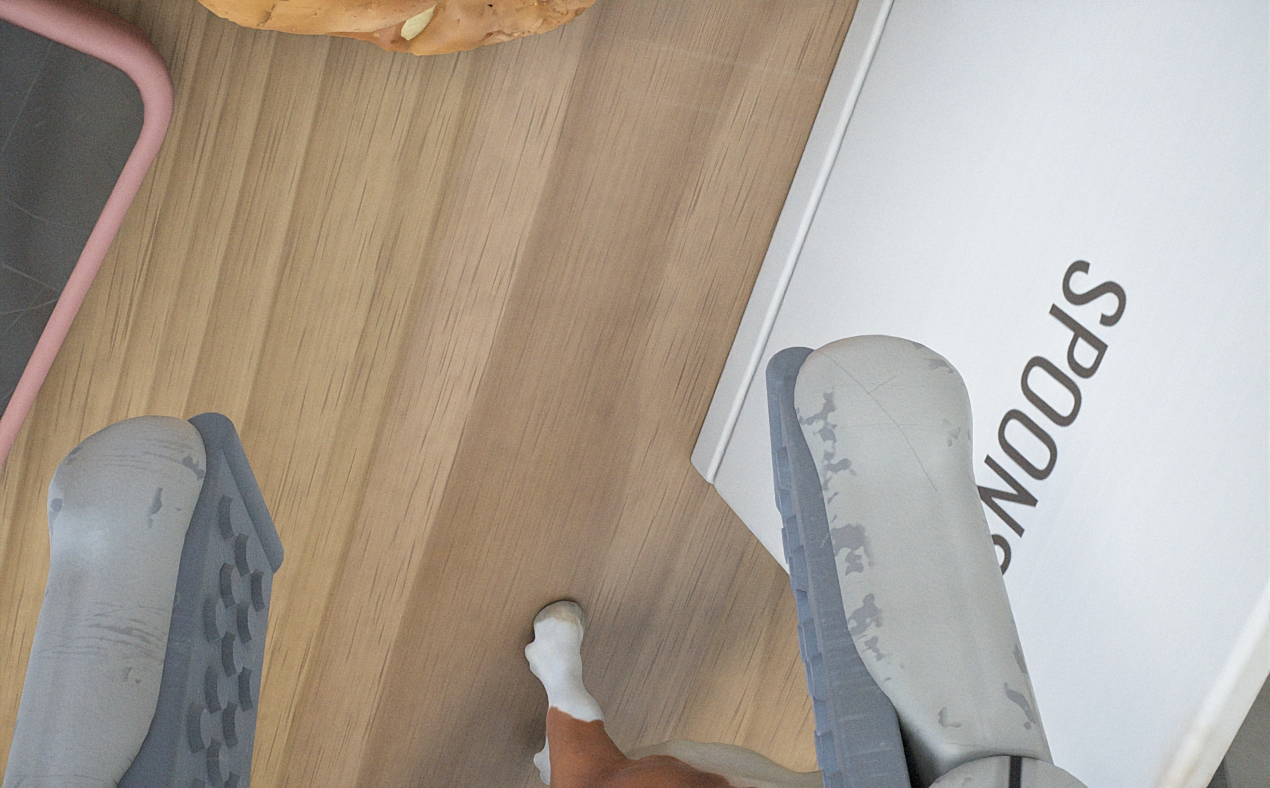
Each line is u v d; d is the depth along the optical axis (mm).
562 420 298
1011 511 244
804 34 280
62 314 241
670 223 288
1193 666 215
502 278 280
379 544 295
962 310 255
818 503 117
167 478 123
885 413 120
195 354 264
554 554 312
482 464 296
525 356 289
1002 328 248
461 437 292
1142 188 227
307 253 264
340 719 310
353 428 282
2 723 282
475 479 297
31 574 271
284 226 260
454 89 260
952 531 115
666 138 279
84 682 114
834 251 282
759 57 279
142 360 261
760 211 294
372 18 228
